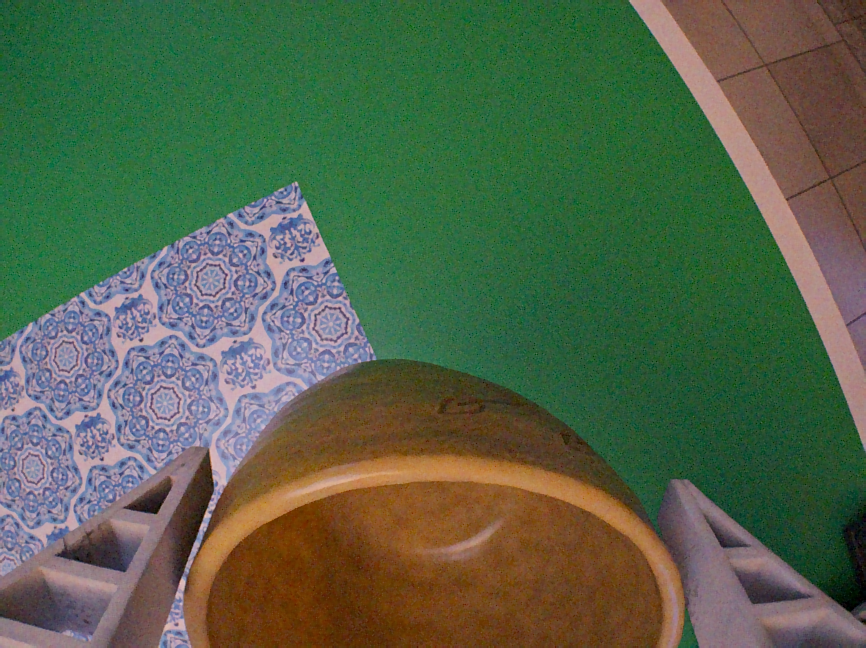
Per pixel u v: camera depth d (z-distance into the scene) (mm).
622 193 478
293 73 495
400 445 95
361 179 480
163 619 94
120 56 501
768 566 100
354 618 154
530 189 479
